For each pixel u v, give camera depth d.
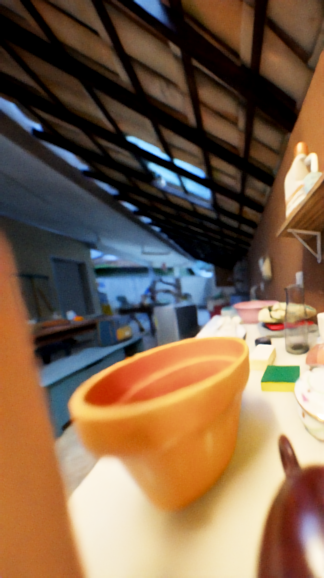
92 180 2.063
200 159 1.376
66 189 2.039
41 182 1.895
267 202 1.421
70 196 2.182
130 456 0.092
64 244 3.464
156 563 0.103
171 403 0.096
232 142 1.168
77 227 3.149
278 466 0.156
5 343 0.050
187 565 0.102
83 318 1.889
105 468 0.162
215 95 0.911
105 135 1.281
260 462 0.160
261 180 1.346
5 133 1.255
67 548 0.062
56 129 1.435
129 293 7.593
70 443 1.022
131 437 0.090
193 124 1.088
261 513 0.124
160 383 0.181
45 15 0.746
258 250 2.072
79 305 3.916
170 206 2.305
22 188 1.980
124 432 0.089
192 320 2.706
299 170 0.548
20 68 1.023
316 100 0.599
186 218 2.861
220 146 1.183
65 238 3.497
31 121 1.410
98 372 1.403
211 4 0.614
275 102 0.830
